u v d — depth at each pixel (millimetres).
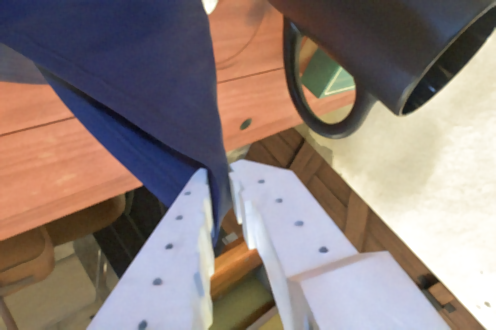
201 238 93
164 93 123
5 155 223
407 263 1746
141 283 78
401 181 1021
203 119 122
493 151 831
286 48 247
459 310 1622
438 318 55
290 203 95
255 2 268
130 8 153
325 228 86
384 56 187
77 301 2466
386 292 60
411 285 60
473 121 843
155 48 137
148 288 77
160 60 133
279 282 83
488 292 937
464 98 842
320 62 341
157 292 76
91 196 312
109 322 70
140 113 115
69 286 2223
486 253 911
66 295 2289
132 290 76
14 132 216
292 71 248
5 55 167
